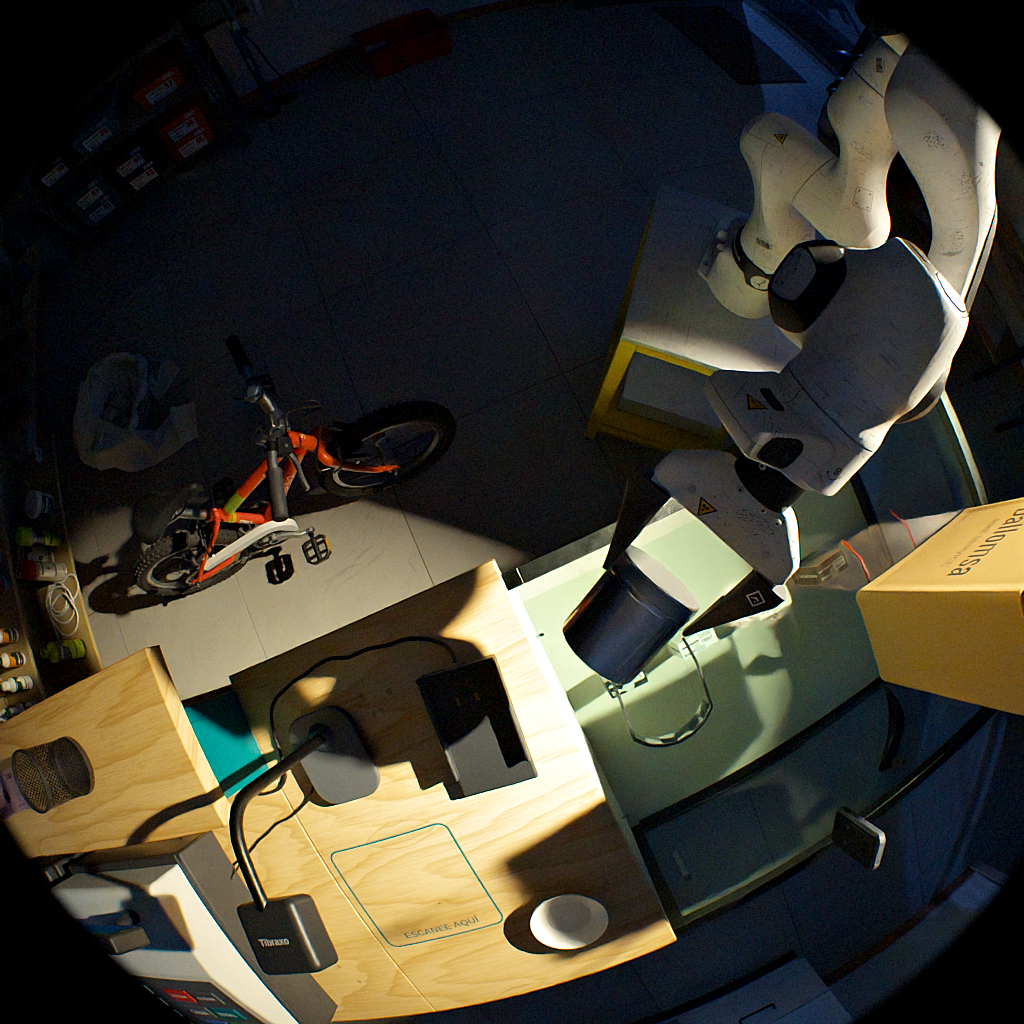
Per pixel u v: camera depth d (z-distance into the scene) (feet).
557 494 5.244
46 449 4.599
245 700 2.103
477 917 1.981
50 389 5.478
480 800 2.055
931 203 1.018
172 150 5.127
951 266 1.017
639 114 5.824
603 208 5.617
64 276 5.713
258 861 2.005
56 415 5.428
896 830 4.739
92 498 5.283
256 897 1.077
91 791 1.461
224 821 1.486
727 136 5.790
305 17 4.897
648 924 1.966
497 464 5.280
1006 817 4.642
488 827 2.040
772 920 4.648
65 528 4.507
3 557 3.467
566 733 2.088
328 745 2.014
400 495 5.254
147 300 5.582
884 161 1.496
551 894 1.996
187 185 5.811
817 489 1.074
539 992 4.575
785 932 4.613
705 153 5.742
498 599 2.151
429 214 5.623
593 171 5.688
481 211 5.620
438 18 5.513
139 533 3.369
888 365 0.866
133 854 1.766
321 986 1.906
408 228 5.603
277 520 3.032
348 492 4.792
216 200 5.746
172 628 5.106
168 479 5.297
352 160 5.757
